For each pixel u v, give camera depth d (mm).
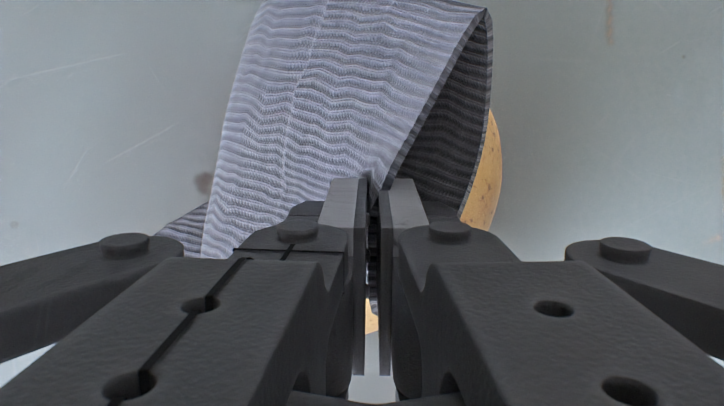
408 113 97
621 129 194
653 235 199
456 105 111
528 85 191
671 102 195
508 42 189
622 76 193
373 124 107
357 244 73
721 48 194
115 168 184
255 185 131
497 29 188
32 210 184
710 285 51
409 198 88
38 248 185
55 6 178
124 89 182
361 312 75
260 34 139
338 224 74
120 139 183
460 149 112
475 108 108
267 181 128
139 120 183
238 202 134
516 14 188
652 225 199
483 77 104
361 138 109
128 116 183
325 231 67
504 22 188
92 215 185
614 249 57
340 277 58
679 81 194
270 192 128
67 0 178
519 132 192
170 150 185
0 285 50
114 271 54
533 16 189
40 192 183
